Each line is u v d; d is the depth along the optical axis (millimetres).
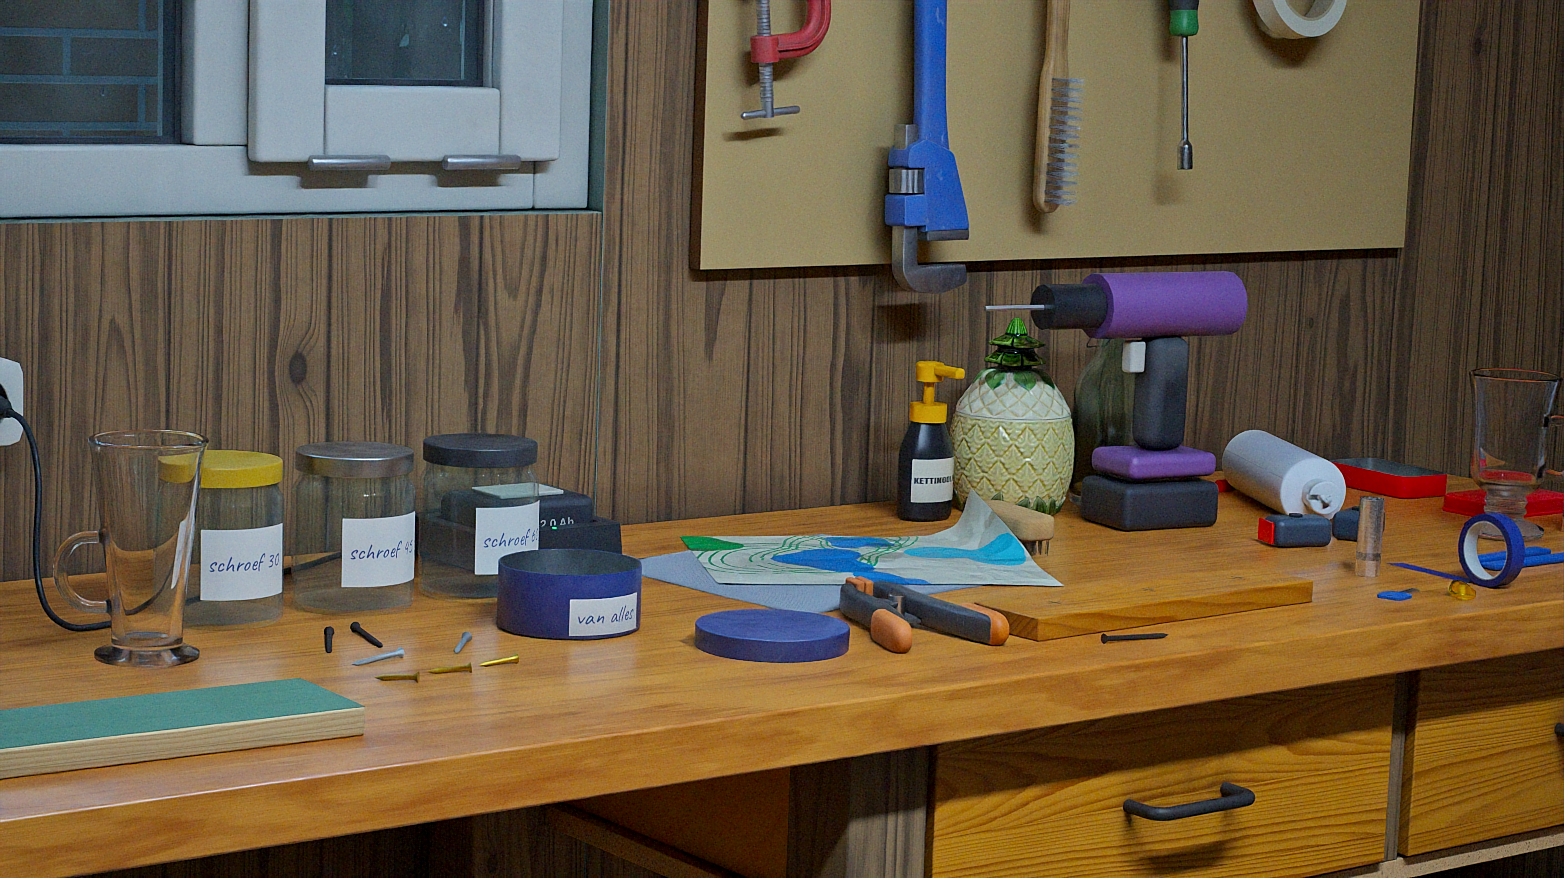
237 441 2446
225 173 2430
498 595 2231
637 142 2638
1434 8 3223
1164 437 2755
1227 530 2761
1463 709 2490
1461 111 3270
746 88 2678
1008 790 2197
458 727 1933
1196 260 3063
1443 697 2473
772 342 2756
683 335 2695
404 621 2244
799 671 2127
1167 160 2995
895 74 2776
